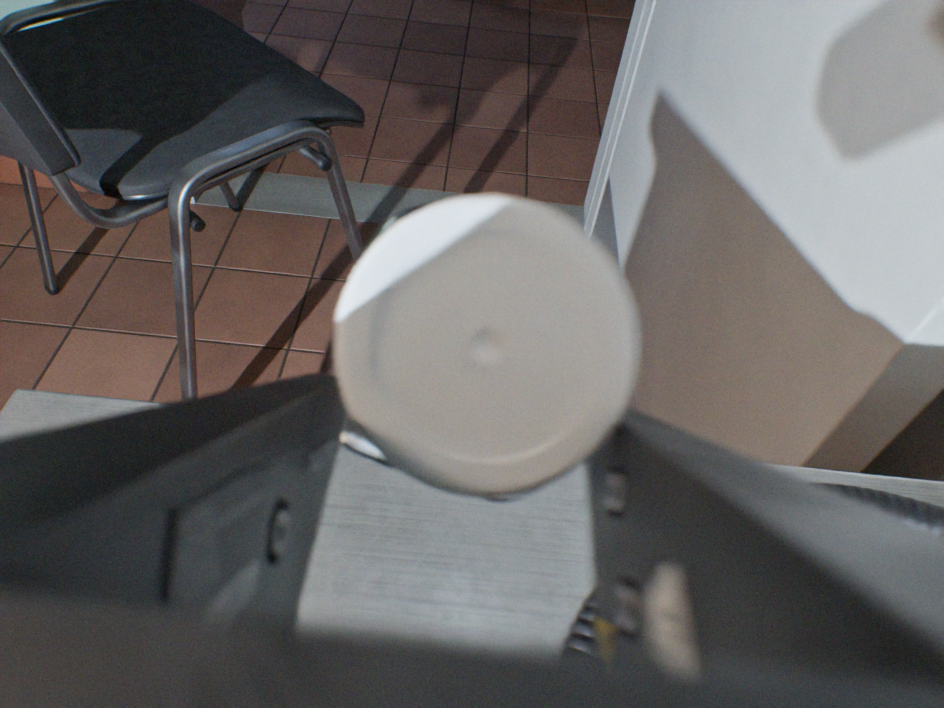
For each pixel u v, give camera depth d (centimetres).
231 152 86.3
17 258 140.9
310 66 203.0
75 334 128.9
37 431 5.9
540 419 10.2
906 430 58.7
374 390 10.0
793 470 31.7
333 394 11.5
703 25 85.5
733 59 73.9
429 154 177.7
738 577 5.8
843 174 49.4
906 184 42.2
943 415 54.5
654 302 94.1
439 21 229.9
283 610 9.5
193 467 5.6
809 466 51.0
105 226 83.0
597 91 206.8
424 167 173.7
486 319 10.1
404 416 10.0
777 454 54.8
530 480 10.1
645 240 102.4
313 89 104.2
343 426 12.9
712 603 6.3
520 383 10.2
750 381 61.2
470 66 210.9
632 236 110.7
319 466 10.8
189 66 104.9
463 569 27.3
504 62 214.4
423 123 187.4
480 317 10.1
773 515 5.6
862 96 48.1
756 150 65.2
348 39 216.2
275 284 141.8
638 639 8.4
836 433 47.7
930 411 56.0
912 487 31.6
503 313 10.2
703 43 84.7
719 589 6.2
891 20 45.7
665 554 7.8
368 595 26.3
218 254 146.5
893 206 43.2
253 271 144.0
